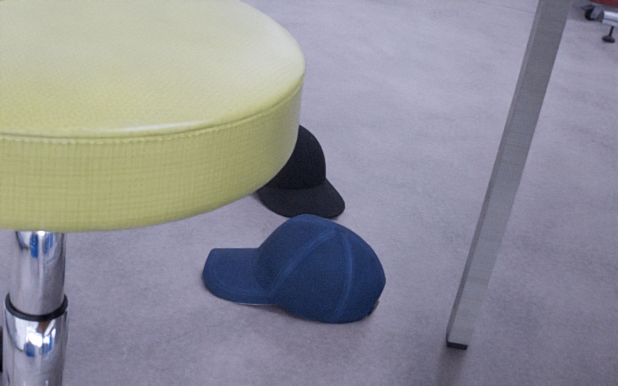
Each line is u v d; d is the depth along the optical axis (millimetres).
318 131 2044
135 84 586
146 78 596
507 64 2756
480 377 1322
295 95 668
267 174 654
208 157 591
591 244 1767
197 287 1414
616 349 1444
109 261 1437
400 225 1708
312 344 1331
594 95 2633
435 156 2027
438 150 2061
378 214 1733
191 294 1394
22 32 627
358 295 1370
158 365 1229
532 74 1186
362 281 1371
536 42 1168
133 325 1299
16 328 792
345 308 1373
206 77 620
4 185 537
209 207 609
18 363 807
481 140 2160
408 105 2288
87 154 542
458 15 3186
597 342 1455
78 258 1429
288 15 2827
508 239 1729
